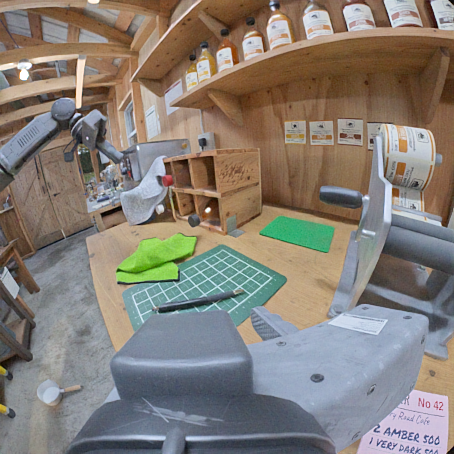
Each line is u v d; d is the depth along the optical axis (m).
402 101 0.191
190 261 0.328
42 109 1.182
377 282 0.185
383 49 0.115
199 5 0.266
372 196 0.203
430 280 0.128
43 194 2.366
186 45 0.504
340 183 0.418
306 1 0.185
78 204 3.006
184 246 0.369
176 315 0.054
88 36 0.764
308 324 0.170
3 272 0.756
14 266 1.103
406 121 0.207
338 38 0.143
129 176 0.643
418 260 0.094
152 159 0.657
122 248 0.409
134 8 0.442
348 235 0.340
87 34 0.739
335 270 0.246
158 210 0.530
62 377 0.567
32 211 2.242
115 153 0.362
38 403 0.330
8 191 1.713
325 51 0.192
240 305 0.216
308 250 0.315
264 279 0.257
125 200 0.520
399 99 0.194
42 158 2.166
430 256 0.082
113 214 1.063
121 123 1.659
